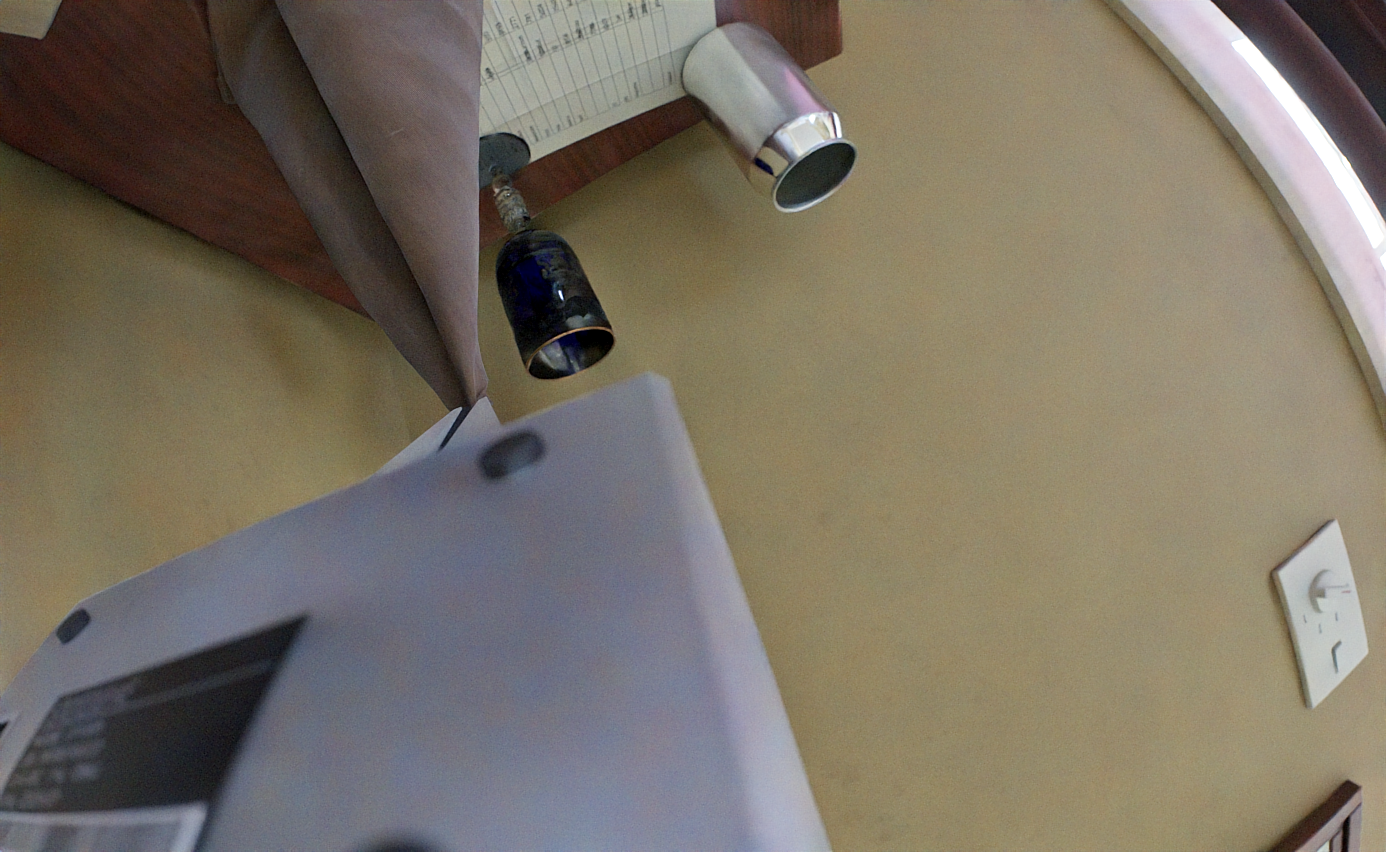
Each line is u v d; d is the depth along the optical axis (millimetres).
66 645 51
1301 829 232
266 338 352
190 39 181
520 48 282
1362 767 226
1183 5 334
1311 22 244
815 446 387
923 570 358
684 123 391
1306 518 284
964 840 322
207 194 262
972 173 383
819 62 378
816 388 392
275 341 360
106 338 226
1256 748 271
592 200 459
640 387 59
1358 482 270
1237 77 318
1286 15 228
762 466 394
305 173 169
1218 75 317
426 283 145
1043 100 375
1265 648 282
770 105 294
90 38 145
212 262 323
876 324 388
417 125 145
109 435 213
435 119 149
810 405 392
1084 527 334
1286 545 287
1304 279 300
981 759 329
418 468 60
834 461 383
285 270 347
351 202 168
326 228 167
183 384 271
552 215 467
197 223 274
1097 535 331
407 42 147
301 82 174
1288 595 275
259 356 340
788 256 410
